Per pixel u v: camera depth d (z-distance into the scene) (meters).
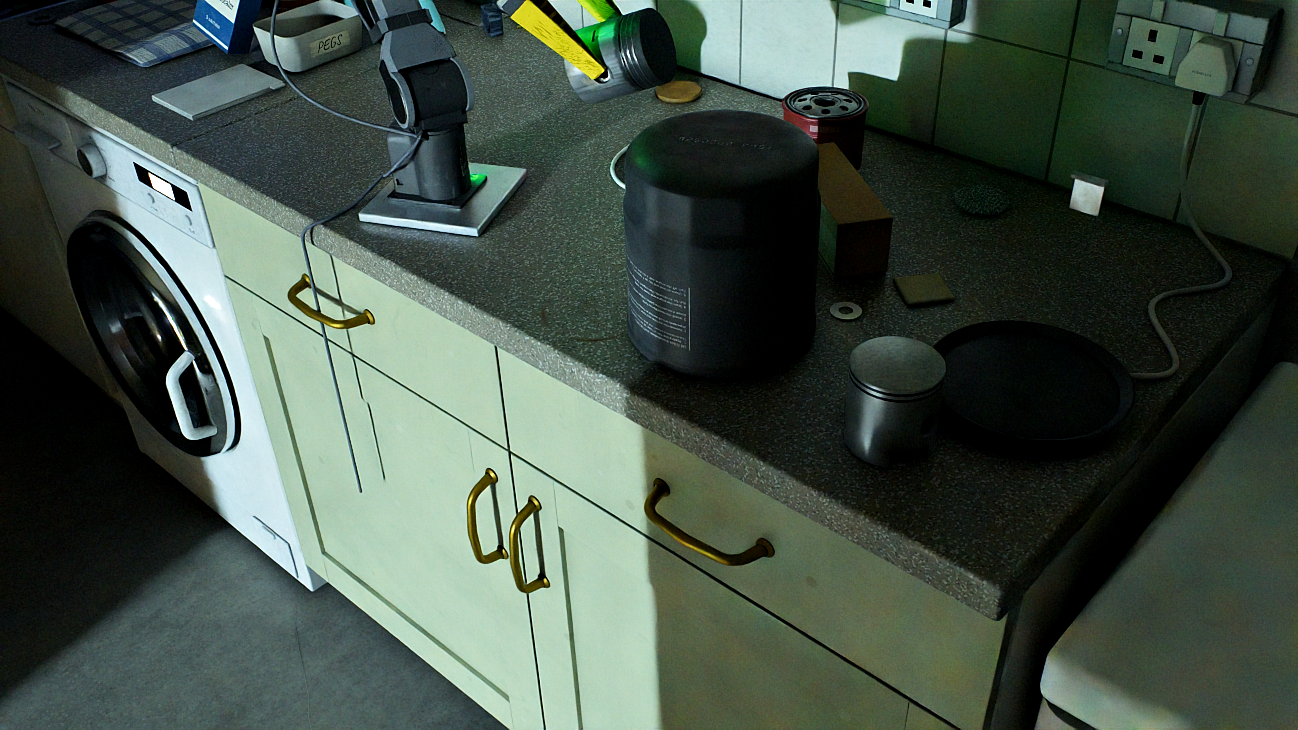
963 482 0.981
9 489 2.387
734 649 1.233
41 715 1.935
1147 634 0.923
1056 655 0.913
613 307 1.209
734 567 1.149
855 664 1.094
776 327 1.081
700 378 1.108
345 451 1.696
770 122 1.088
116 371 2.146
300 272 1.506
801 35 1.533
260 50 1.812
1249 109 1.197
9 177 2.167
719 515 1.126
